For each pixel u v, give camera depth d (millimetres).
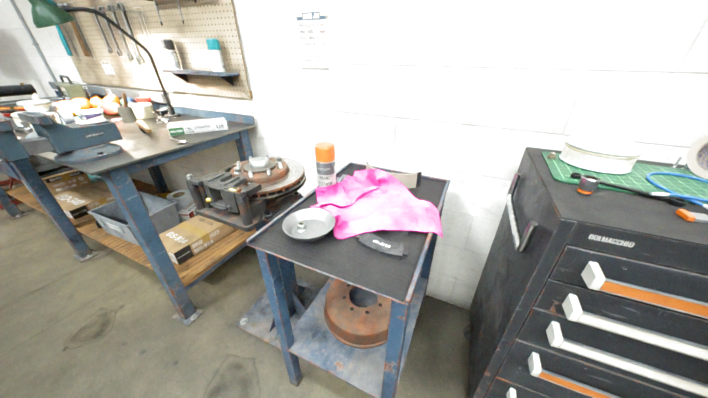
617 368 578
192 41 1363
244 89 1361
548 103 860
